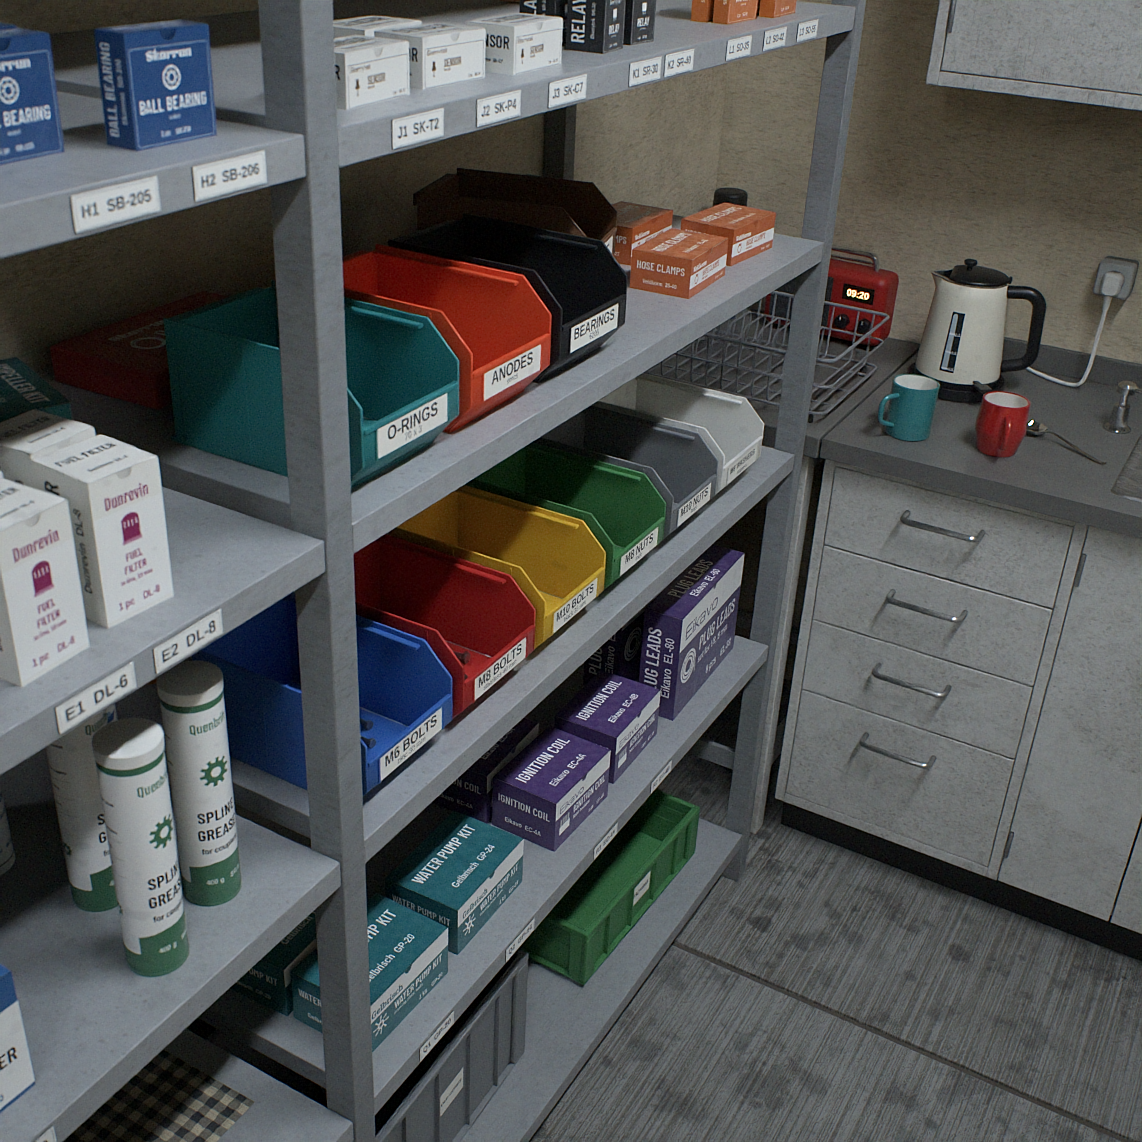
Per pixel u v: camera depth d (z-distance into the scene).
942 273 2.505
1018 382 2.604
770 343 2.678
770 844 2.754
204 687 1.134
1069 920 2.550
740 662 2.331
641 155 2.528
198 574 1.069
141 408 1.359
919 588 2.372
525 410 1.398
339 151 1.007
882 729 2.530
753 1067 2.253
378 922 1.640
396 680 1.466
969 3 2.182
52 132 0.876
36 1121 1.028
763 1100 2.195
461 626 1.622
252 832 1.330
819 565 2.457
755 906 2.592
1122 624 2.212
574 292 1.565
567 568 1.724
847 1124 2.161
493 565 1.588
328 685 1.203
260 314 1.334
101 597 0.982
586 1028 2.157
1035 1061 2.290
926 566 2.348
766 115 2.755
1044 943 2.538
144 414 1.346
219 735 1.162
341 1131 1.465
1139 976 2.474
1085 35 2.116
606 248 1.520
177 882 1.139
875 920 2.572
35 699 0.911
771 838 2.770
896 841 2.617
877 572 2.402
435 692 1.443
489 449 1.327
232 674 1.368
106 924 1.212
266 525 1.148
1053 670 2.306
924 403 2.285
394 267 1.468
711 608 2.194
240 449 1.243
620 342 1.597
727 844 2.565
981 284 2.417
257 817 1.917
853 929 2.549
